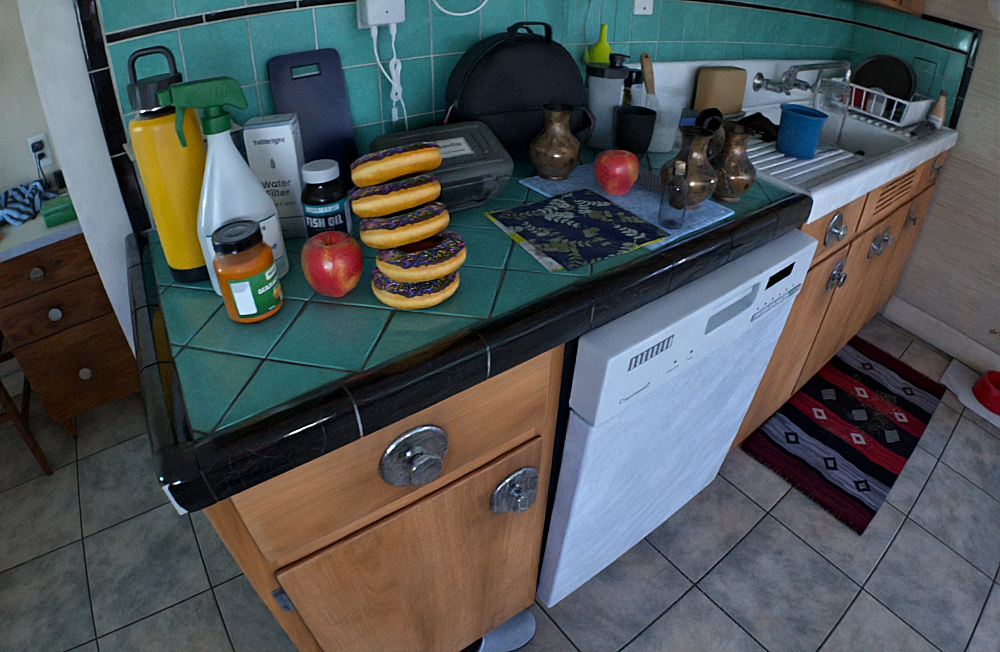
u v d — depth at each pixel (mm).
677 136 1227
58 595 1088
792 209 887
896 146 1536
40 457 1370
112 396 1538
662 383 779
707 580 1244
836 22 1785
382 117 955
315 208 675
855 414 1707
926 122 1572
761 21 1489
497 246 741
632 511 1049
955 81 1617
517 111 945
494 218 812
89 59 607
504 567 905
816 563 1256
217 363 530
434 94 994
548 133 893
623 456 848
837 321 1580
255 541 517
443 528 718
